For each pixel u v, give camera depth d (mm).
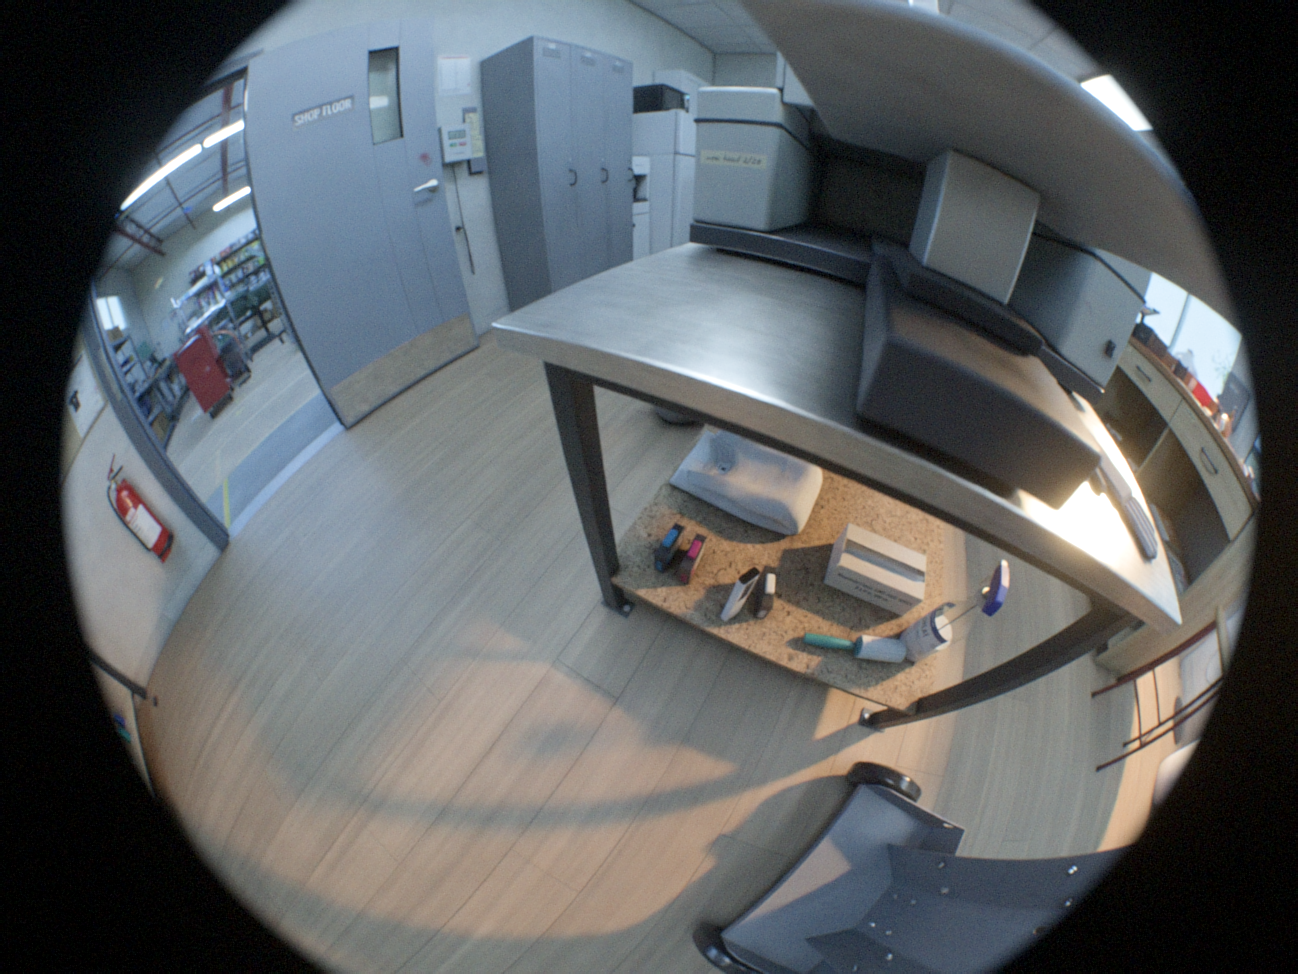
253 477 1125
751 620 657
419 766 530
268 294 2703
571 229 1747
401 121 764
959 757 513
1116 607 137
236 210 2054
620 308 330
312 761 430
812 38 68
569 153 1412
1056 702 503
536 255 1733
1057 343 291
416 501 1085
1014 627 736
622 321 306
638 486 1158
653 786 573
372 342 1301
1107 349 216
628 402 1476
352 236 943
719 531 805
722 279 414
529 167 1334
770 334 297
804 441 229
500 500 1103
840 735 628
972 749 516
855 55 71
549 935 277
